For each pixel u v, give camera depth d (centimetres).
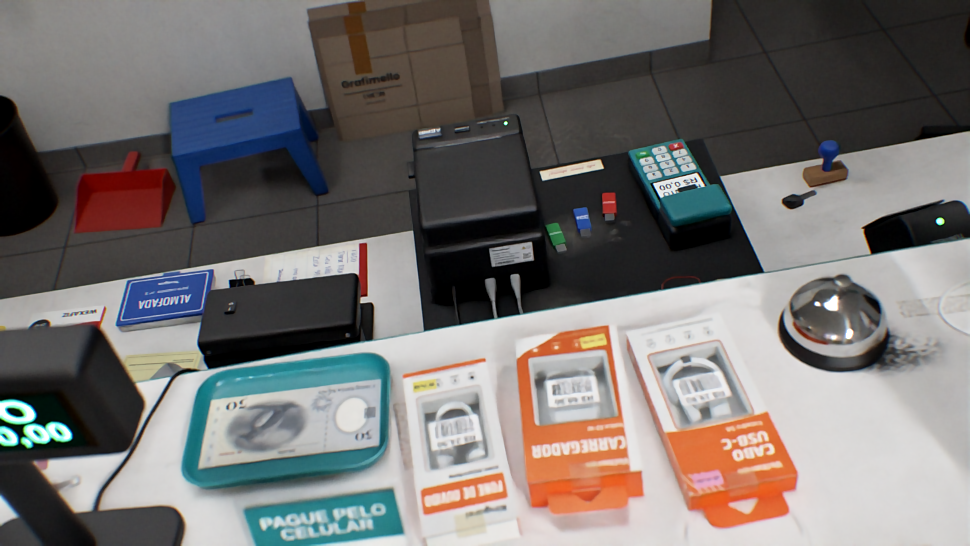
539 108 293.4
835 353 81.0
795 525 73.1
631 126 282.1
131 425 63.0
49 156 294.7
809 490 74.9
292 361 87.8
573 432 76.5
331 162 287.0
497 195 112.7
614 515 75.2
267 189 281.7
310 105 293.4
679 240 120.2
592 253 122.8
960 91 274.5
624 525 74.6
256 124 266.1
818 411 79.7
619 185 131.1
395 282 138.4
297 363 87.8
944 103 271.9
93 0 263.9
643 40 292.1
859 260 90.4
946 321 84.2
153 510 79.0
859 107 275.3
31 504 70.6
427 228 111.0
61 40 270.8
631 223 125.8
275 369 88.0
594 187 131.5
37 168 276.1
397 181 277.5
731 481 73.7
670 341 83.5
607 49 292.6
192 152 260.9
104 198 286.5
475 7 274.8
